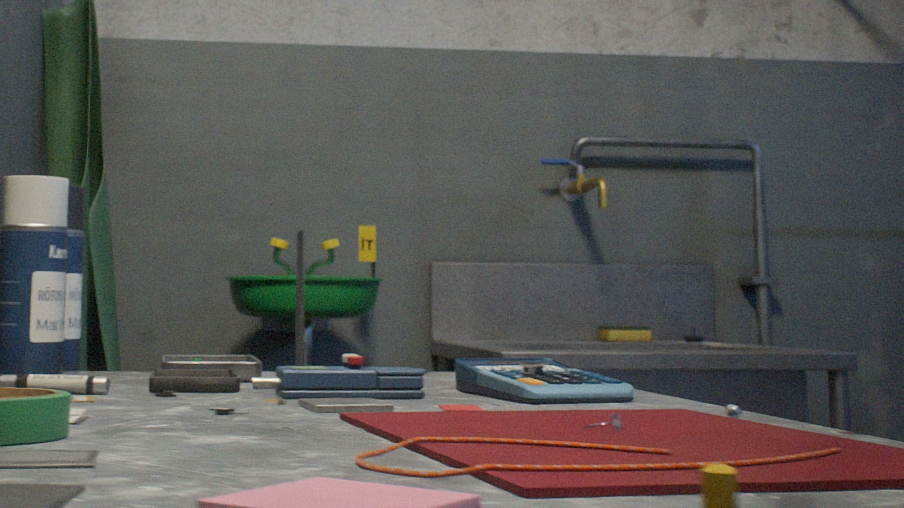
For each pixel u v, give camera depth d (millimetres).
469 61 2660
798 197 2704
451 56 2657
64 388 1050
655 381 2098
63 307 1215
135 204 2532
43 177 1208
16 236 1197
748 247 2674
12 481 557
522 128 2652
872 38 2779
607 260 2633
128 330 2494
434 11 2667
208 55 2594
